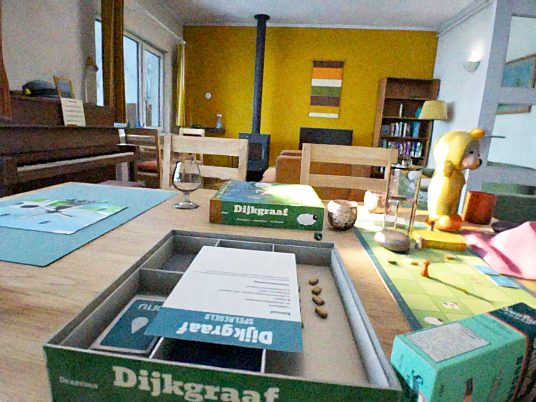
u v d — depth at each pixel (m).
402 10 4.025
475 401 0.216
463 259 0.601
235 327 0.279
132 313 0.318
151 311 0.324
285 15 4.482
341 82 4.910
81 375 0.230
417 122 4.851
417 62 4.708
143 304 0.336
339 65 4.844
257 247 0.496
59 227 0.646
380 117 4.676
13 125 1.606
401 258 0.592
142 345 0.272
